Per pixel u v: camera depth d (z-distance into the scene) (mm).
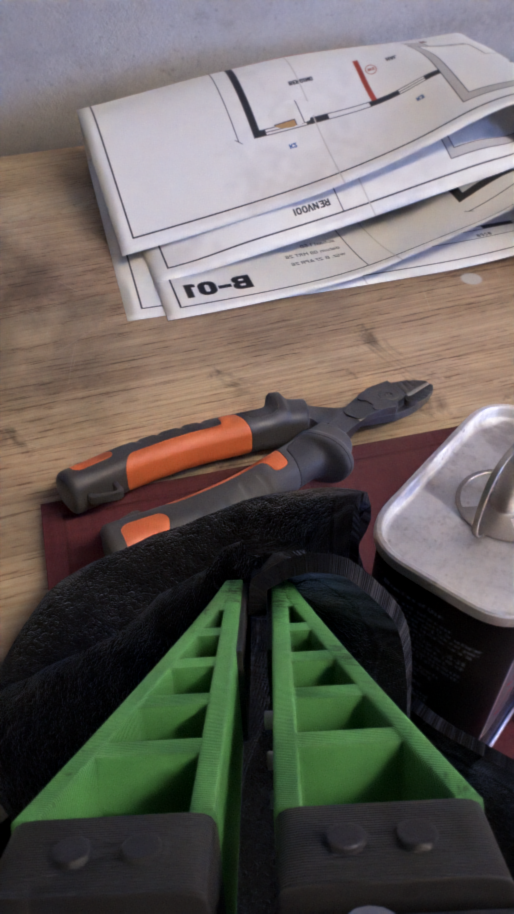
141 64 616
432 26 671
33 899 78
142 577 284
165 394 413
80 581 283
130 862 81
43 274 495
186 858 82
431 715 224
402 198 510
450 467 223
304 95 528
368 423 383
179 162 512
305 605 157
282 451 345
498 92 495
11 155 631
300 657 132
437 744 227
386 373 425
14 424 396
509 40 702
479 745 223
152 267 495
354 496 276
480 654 198
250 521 297
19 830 88
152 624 201
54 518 347
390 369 427
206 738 106
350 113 524
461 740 223
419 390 403
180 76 632
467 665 203
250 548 181
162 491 358
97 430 393
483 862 78
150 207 505
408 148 498
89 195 569
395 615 180
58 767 206
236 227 502
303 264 500
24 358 434
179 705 117
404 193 511
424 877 77
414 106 513
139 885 78
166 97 531
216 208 504
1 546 341
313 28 640
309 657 131
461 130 522
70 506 335
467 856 79
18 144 627
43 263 504
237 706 133
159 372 425
